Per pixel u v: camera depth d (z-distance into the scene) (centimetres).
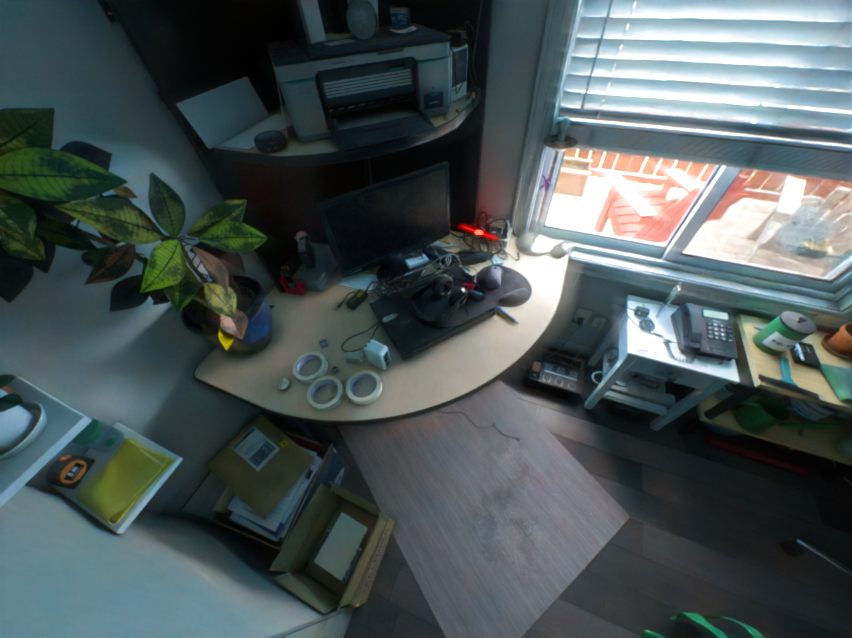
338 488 108.7
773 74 78.3
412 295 105.8
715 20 75.0
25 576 41.1
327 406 88.5
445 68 77.8
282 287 120.9
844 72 73.0
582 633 110.1
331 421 88.1
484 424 160.5
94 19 61.9
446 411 166.1
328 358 101.9
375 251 113.8
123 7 59.8
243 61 84.3
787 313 107.9
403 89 78.6
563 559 123.8
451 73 87.4
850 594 111.8
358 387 94.6
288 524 108.1
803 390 103.0
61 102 60.9
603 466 145.2
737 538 124.9
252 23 83.6
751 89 81.5
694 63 81.9
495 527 131.9
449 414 164.9
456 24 88.3
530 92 100.3
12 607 35.0
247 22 82.4
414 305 103.9
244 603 68.6
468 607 116.1
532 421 160.3
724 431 146.1
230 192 91.1
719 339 116.4
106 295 76.4
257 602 72.7
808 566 117.8
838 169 85.0
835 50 71.3
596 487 139.5
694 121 90.8
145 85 72.5
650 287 133.6
